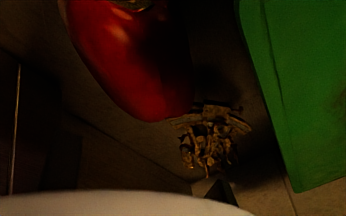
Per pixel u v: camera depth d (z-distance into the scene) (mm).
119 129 228
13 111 133
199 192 380
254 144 333
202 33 167
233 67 202
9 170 121
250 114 268
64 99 182
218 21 163
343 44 97
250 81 223
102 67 110
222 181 69
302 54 95
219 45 180
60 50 150
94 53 104
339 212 317
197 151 270
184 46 130
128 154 250
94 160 201
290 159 190
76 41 101
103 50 103
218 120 228
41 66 155
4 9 124
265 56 91
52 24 136
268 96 112
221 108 208
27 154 132
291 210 335
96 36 99
